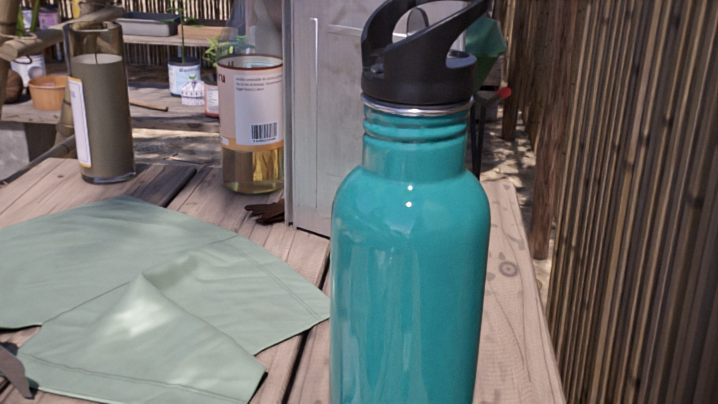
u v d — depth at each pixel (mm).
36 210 816
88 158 874
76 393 526
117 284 664
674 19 555
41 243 735
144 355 565
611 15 750
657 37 591
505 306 650
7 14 1370
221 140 861
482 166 3460
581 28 2645
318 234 775
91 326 596
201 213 817
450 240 327
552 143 2459
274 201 852
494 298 662
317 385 542
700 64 491
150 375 541
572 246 859
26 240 741
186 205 836
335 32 683
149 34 4478
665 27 578
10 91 2436
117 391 527
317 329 609
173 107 2489
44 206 826
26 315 615
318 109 720
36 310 623
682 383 480
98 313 619
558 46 2355
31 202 835
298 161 753
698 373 470
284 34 717
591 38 833
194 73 2587
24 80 2636
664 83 568
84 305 631
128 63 5207
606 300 684
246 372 539
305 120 733
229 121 838
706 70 482
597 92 795
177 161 3428
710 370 445
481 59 2919
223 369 541
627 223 640
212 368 541
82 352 566
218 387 529
